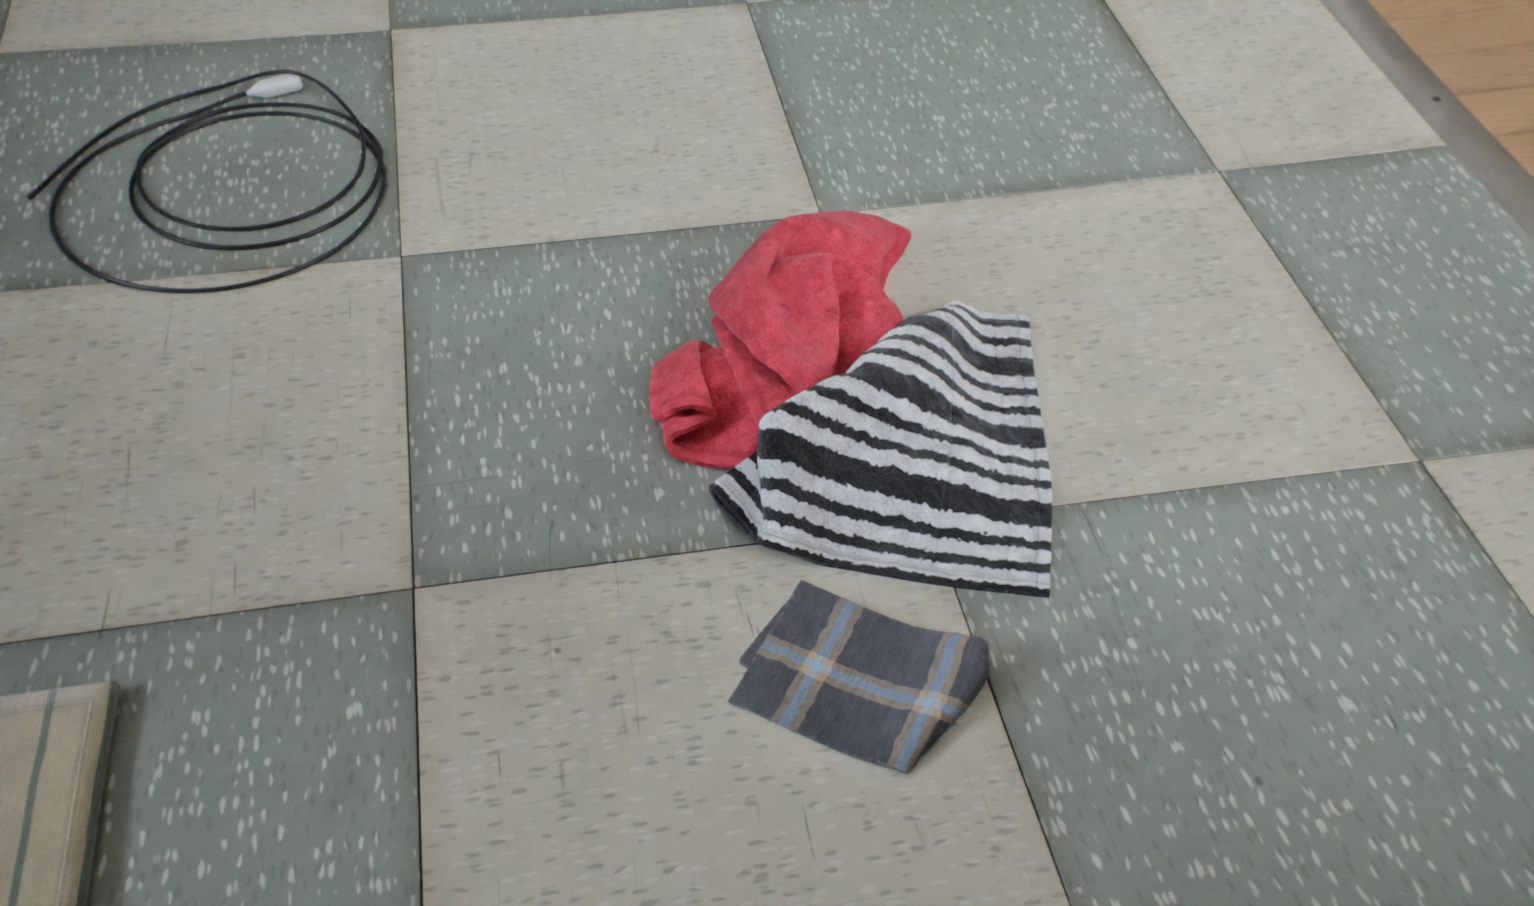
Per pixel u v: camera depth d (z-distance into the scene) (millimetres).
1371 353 1005
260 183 1125
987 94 1220
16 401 960
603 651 827
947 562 870
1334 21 1296
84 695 795
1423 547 888
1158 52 1264
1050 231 1095
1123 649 833
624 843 746
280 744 785
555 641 832
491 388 974
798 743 787
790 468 870
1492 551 886
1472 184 1135
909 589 860
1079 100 1214
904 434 907
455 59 1248
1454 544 890
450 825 752
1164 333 1018
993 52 1264
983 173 1145
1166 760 784
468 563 870
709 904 724
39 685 810
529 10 1304
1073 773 777
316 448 934
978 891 731
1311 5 1314
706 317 1025
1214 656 830
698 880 733
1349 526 898
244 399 964
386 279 1049
